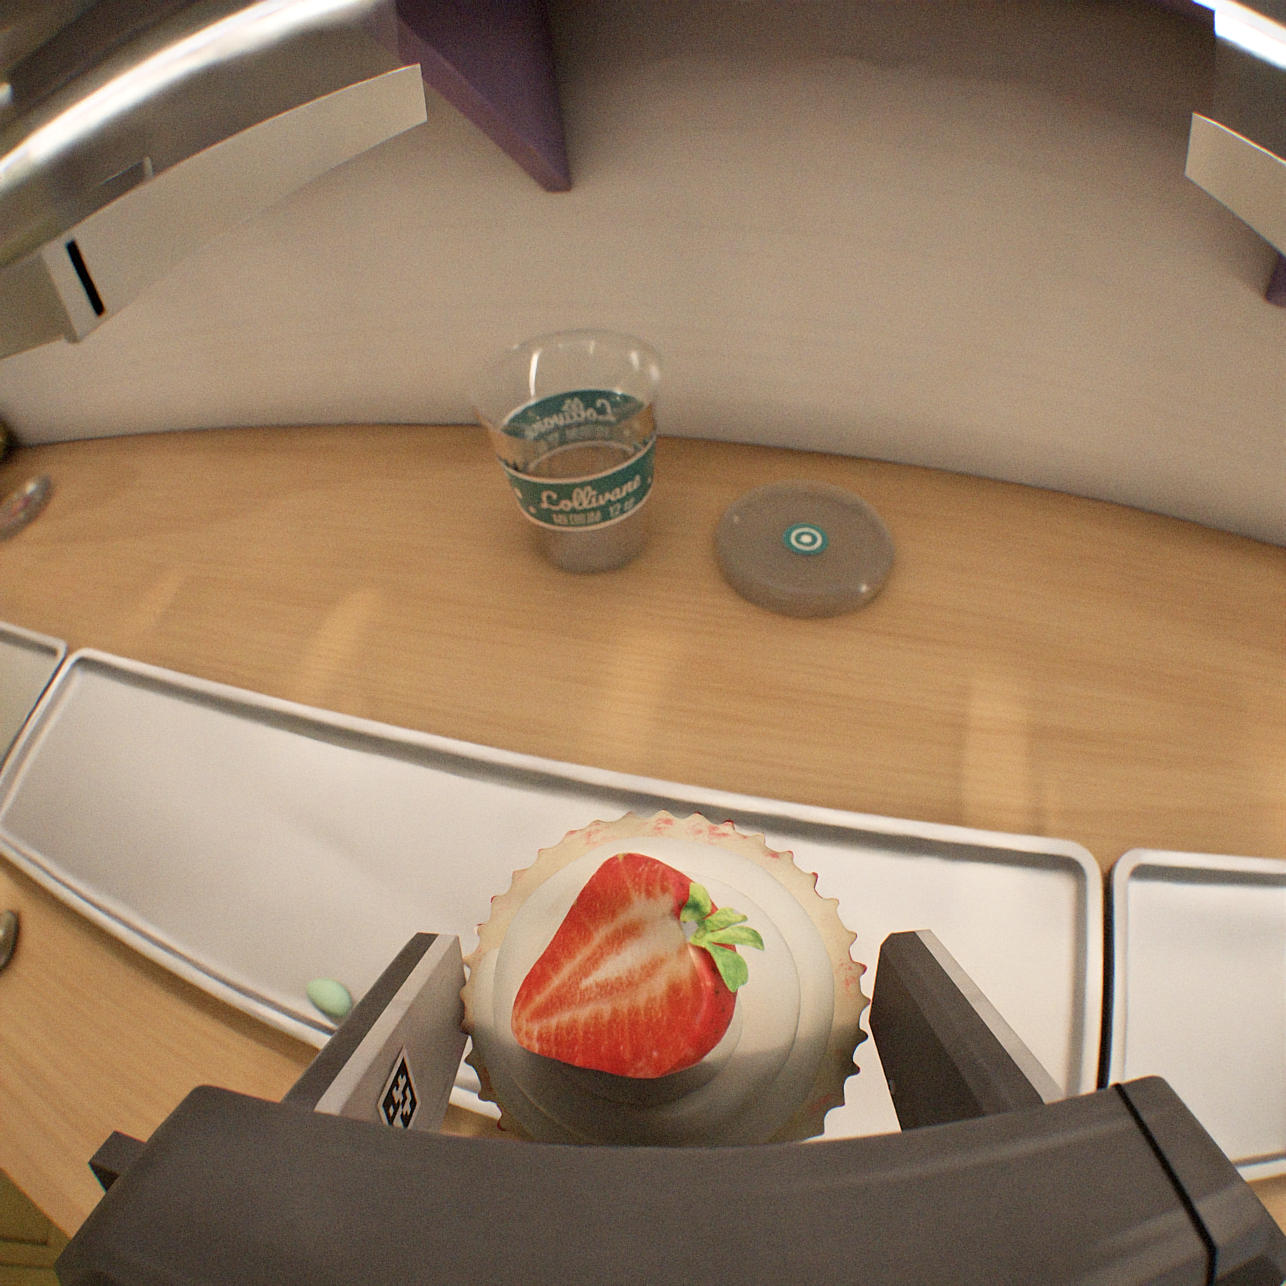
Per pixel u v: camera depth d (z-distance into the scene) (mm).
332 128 55
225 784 312
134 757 325
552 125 286
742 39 245
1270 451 315
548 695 336
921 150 268
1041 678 318
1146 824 266
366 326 427
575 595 373
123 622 398
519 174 326
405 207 351
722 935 79
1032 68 215
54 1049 226
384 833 293
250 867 284
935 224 297
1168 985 218
